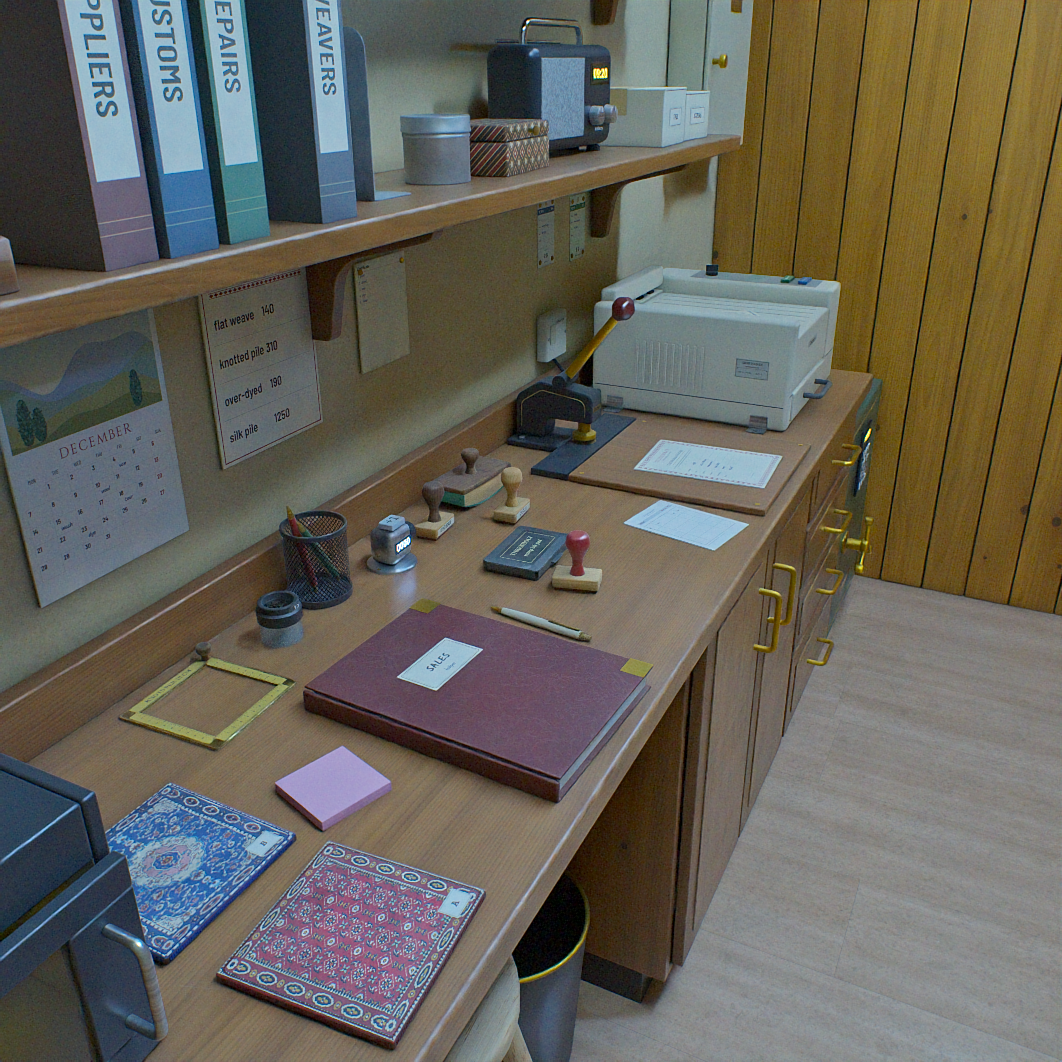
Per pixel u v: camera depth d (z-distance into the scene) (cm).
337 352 133.1
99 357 98.3
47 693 97.0
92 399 98.4
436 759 96.5
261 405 120.8
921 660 250.3
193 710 104.1
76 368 96.1
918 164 244.1
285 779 92.4
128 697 106.3
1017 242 240.8
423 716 98.2
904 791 205.6
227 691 107.2
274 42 85.5
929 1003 159.5
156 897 79.7
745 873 185.2
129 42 68.8
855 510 257.5
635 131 167.4
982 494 267.0
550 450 171.7
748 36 237.5
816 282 202.7
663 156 158.5
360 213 96.5
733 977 164.3
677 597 125.2
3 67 67.0
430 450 153.7
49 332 64.7
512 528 144.1
